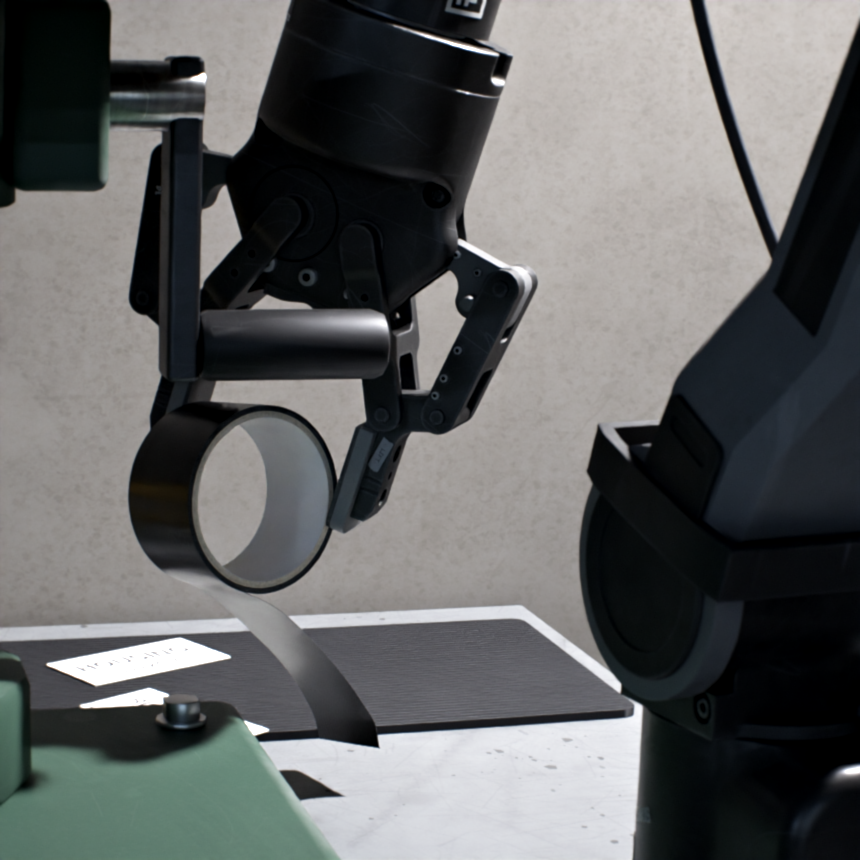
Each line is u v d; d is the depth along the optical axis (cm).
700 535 47.9
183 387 71.3
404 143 65.5
